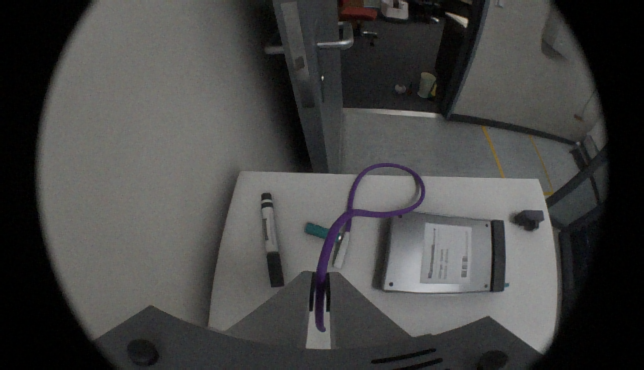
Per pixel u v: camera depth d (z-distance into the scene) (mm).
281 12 212
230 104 320
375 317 62
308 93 338
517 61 837
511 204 243
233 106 331
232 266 248
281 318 61
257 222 282
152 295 138
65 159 58
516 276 180
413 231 227
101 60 76
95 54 66
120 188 122
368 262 239
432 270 198
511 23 626
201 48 216
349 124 1577
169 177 193
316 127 414
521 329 126
